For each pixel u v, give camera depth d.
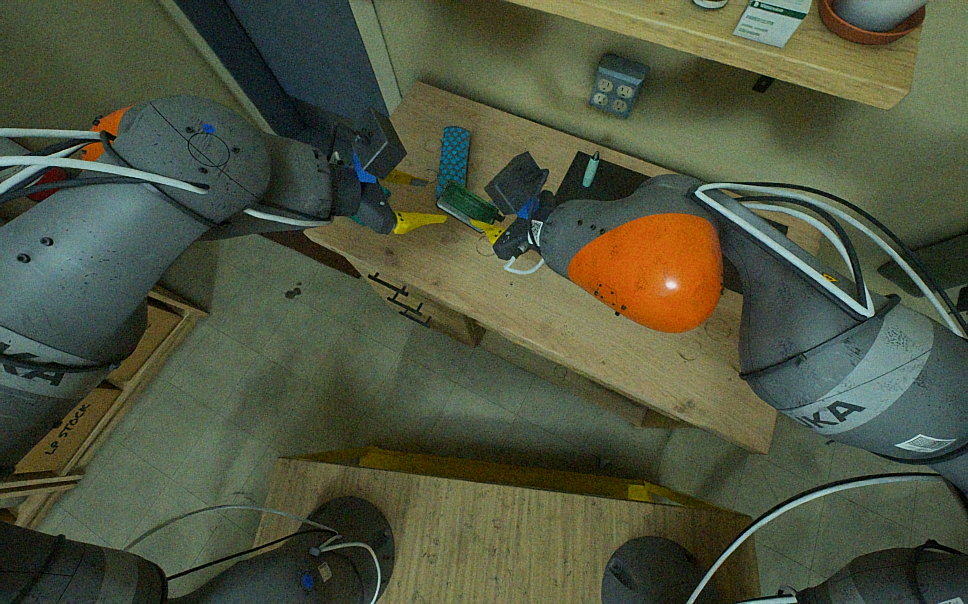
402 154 0.424
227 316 1.839
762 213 0.942
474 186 1.009
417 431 1.615
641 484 1.388
